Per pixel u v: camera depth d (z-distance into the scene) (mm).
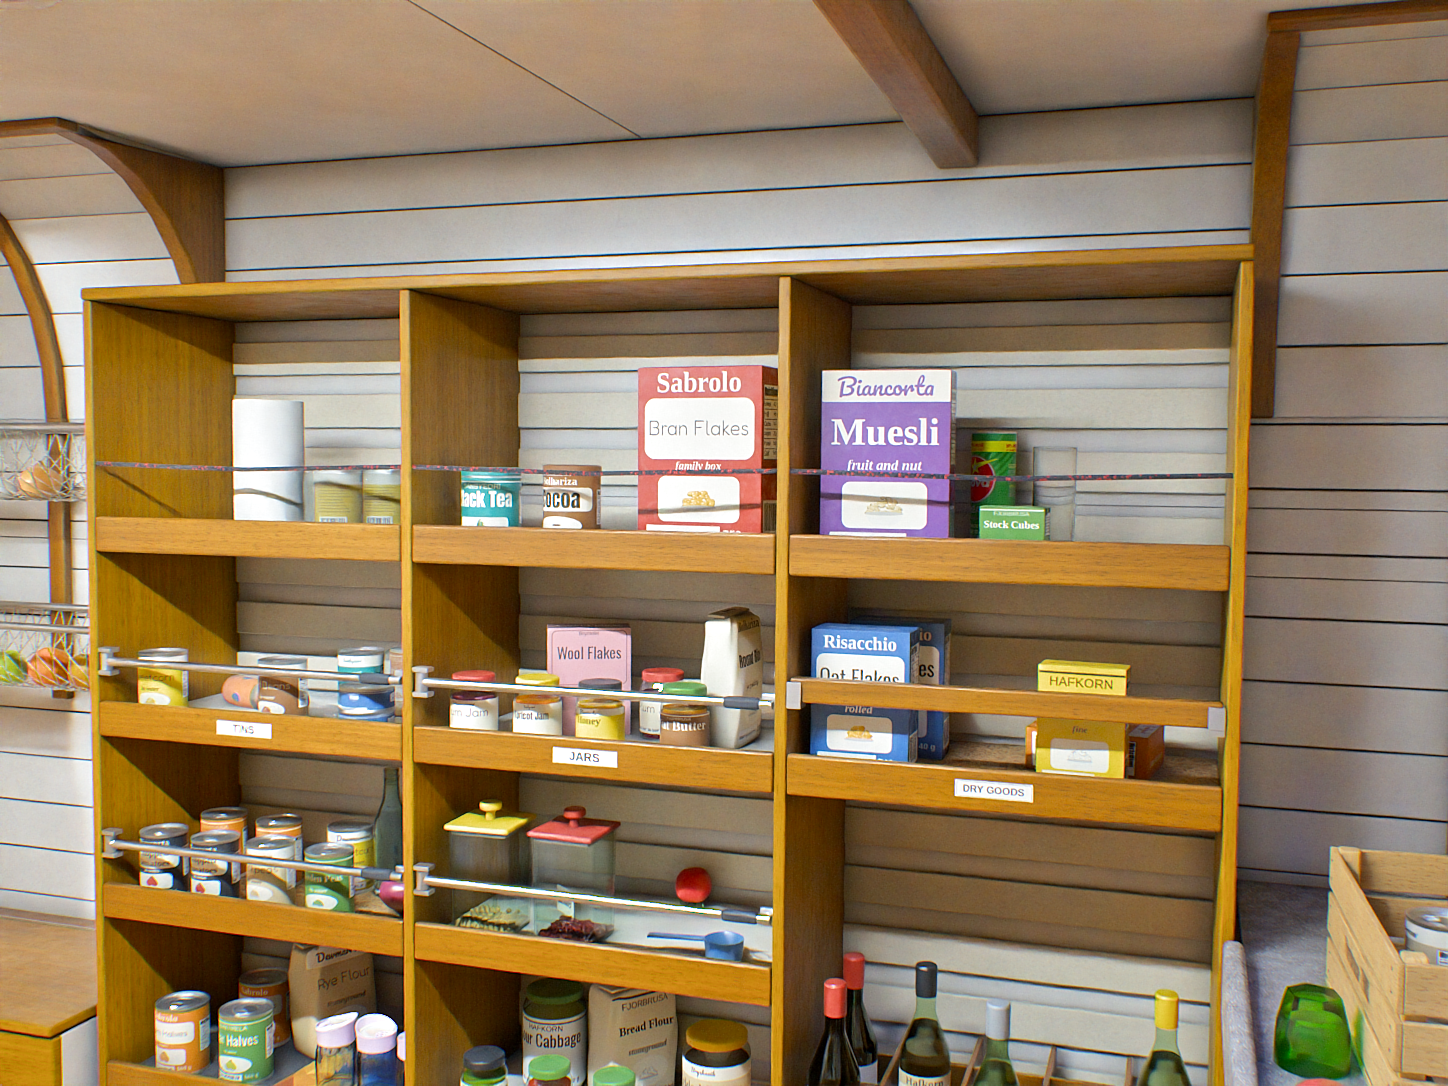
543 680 2074
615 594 2340
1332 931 1609
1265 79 1755
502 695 2350
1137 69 1863
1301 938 1808
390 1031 2252
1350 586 1994
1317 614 2010
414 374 2057
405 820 2090
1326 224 1912
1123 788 1758
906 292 2032
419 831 2106
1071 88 1960
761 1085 2308
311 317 2473
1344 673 2003
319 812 2550
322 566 2518
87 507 2243
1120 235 2066
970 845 2175
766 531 2029
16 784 2785
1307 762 2025
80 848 2744
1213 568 1710
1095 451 2094
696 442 2041
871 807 2234
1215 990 1819
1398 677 1981
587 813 2380
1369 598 1987
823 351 2028
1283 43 1674
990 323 2132
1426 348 1934
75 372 2666
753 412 2003
